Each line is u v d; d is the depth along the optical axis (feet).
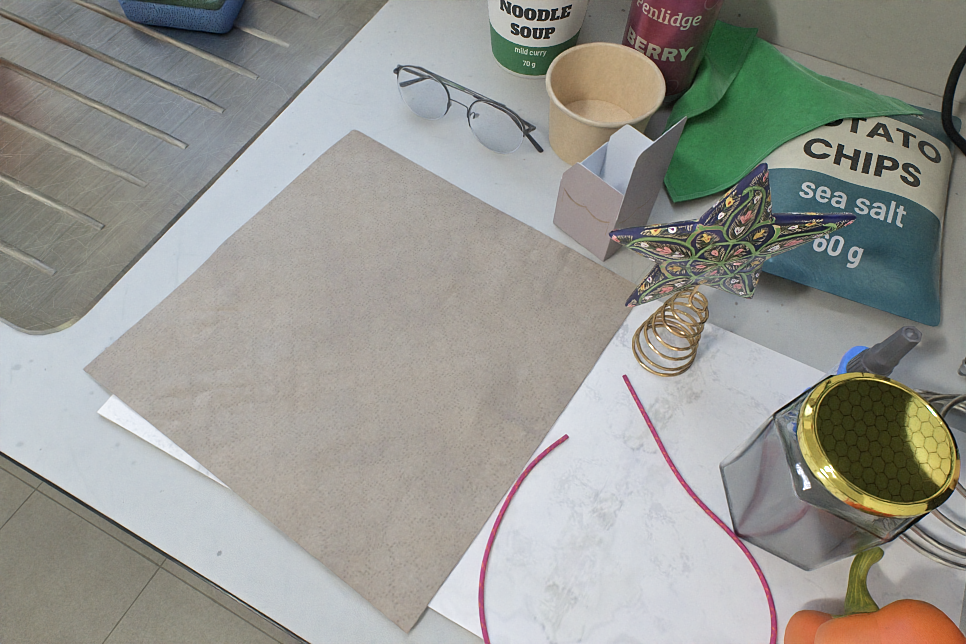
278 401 1.405
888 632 1.010
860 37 1.881
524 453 1.358
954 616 1.228
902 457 1.009
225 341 1.473
